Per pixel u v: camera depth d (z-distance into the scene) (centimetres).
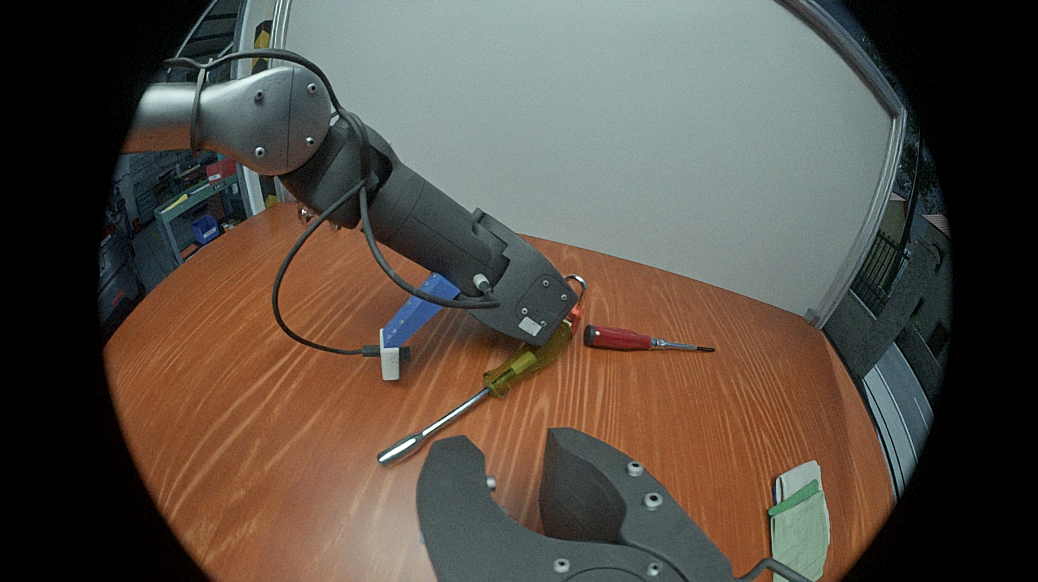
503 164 47.4
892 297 98.5
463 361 28.0
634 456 21.3
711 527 14.4
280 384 19.8
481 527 5.3
